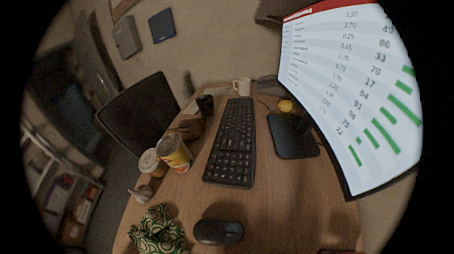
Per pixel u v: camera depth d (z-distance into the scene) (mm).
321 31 94
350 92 80
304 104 233
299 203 163
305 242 92
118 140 271
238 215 176
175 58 672
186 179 254
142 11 334
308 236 99
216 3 348
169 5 341
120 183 884
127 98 296
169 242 125
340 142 110
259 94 557
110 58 608
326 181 174
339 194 133
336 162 114
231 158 269
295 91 275
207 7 372
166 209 189
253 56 596
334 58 94
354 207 84
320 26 89
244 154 273
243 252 112
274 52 538
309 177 200
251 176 224
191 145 343
